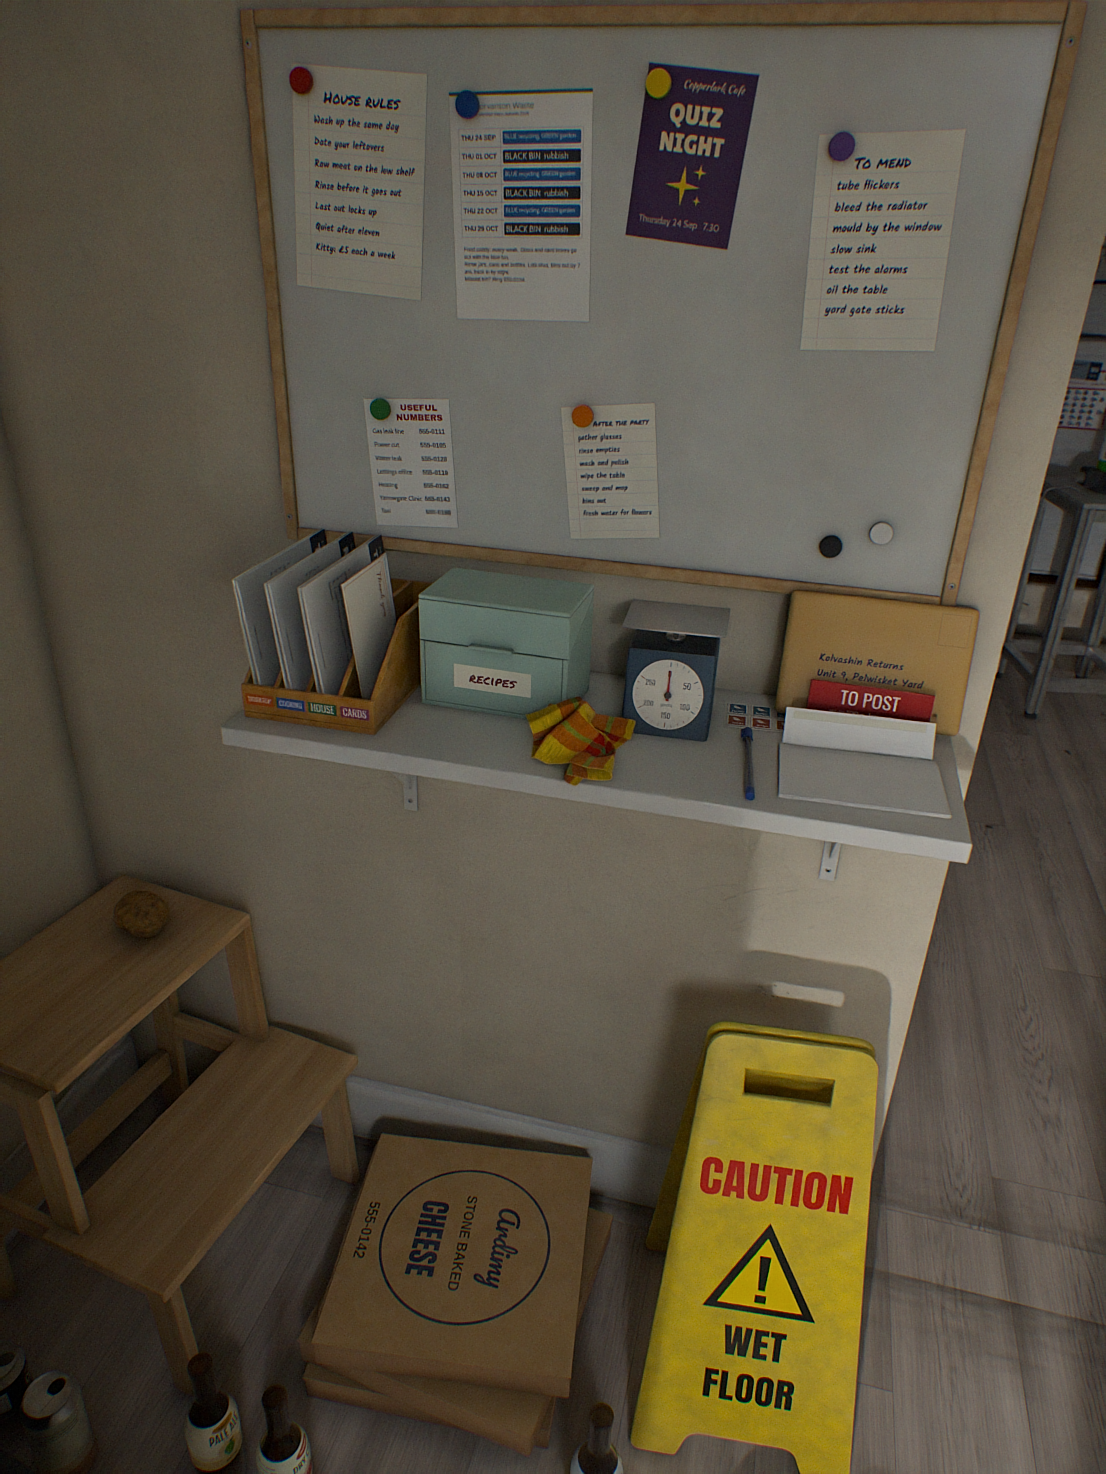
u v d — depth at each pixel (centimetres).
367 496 122.5
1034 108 90.2
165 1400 134.6
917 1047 197.6
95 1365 138.4
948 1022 204.2
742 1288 123.3
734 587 115.3
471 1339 129.3
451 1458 129.4
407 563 125.9
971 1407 137.2
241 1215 159.8
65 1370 137.7
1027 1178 170.9
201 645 139.2
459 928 149.4
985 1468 130.4
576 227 103.7
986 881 249.4
